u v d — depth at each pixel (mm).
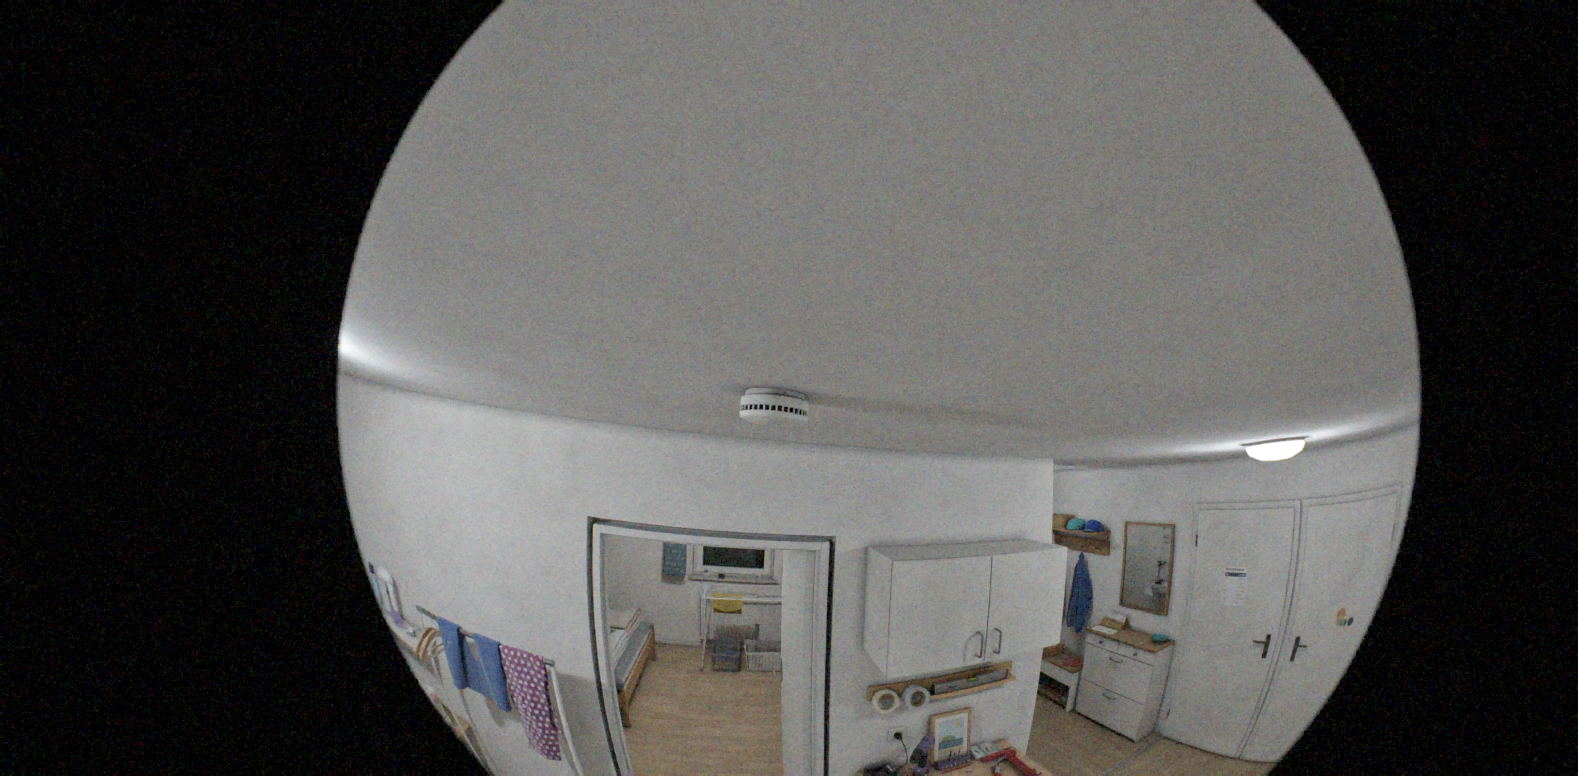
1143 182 131
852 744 1382
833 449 1607
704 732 2426
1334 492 1414
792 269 231
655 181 148
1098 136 114
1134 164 123
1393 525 771
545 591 1120
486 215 143
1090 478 3700
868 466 1642
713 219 179
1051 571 1503
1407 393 300
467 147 92
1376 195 58
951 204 166
